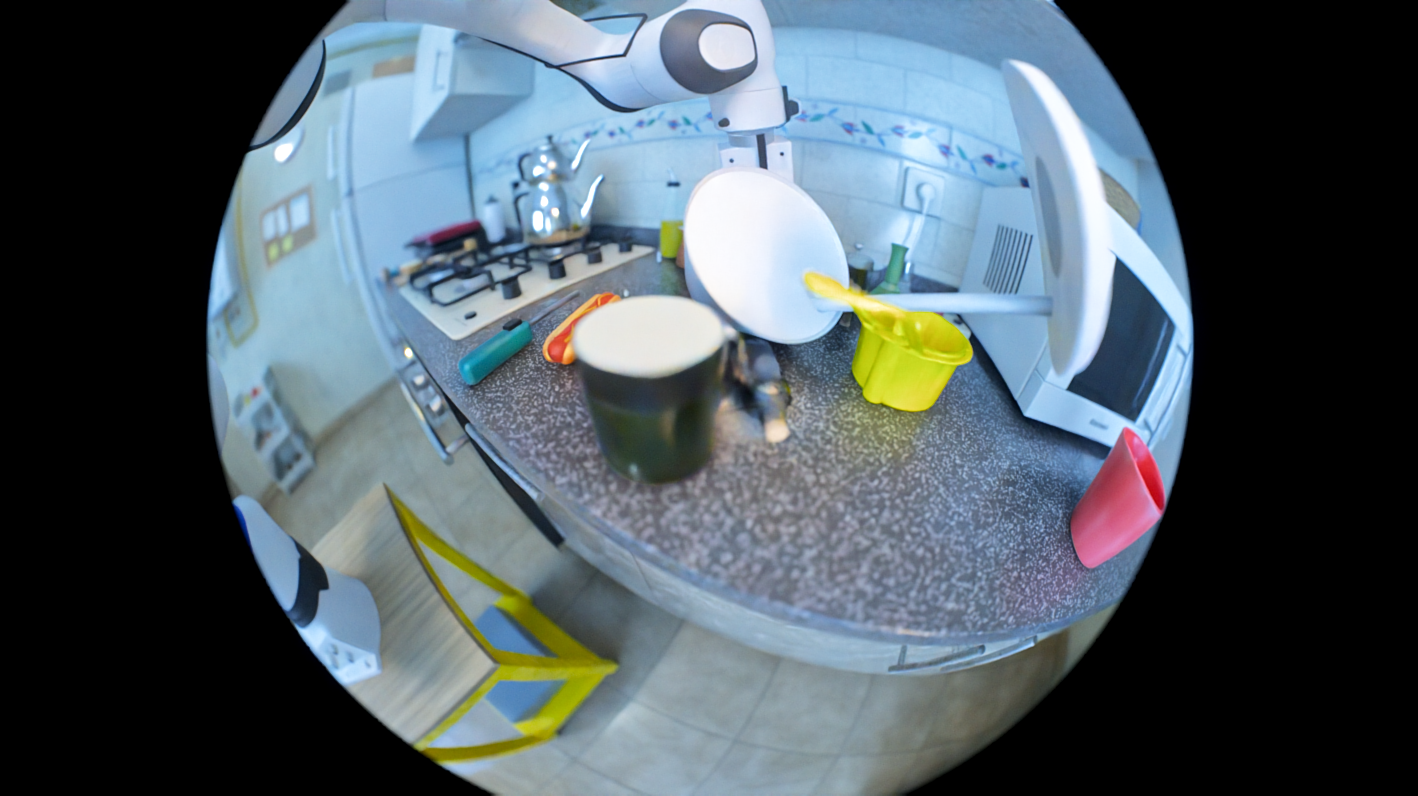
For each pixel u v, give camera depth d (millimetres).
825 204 532
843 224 535
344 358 1010
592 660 394
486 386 249
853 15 249
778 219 287
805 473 186
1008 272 262
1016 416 208
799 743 241
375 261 721
